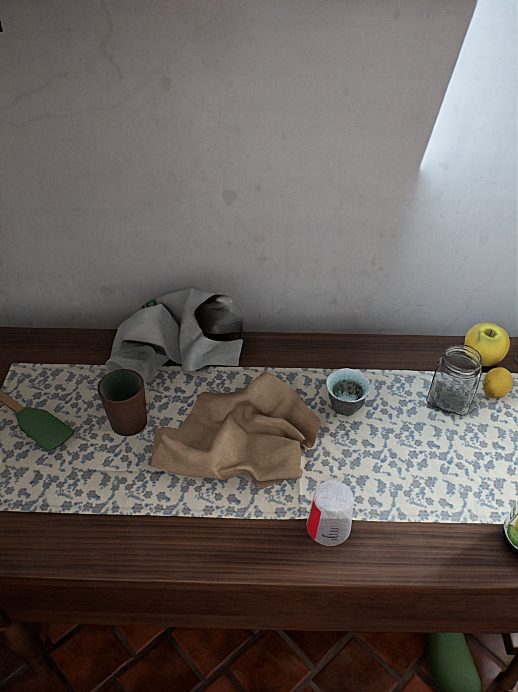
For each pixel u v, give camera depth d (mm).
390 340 1146
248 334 1155
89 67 900
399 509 887
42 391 1046
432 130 958
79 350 1120
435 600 954
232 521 872
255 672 1460
